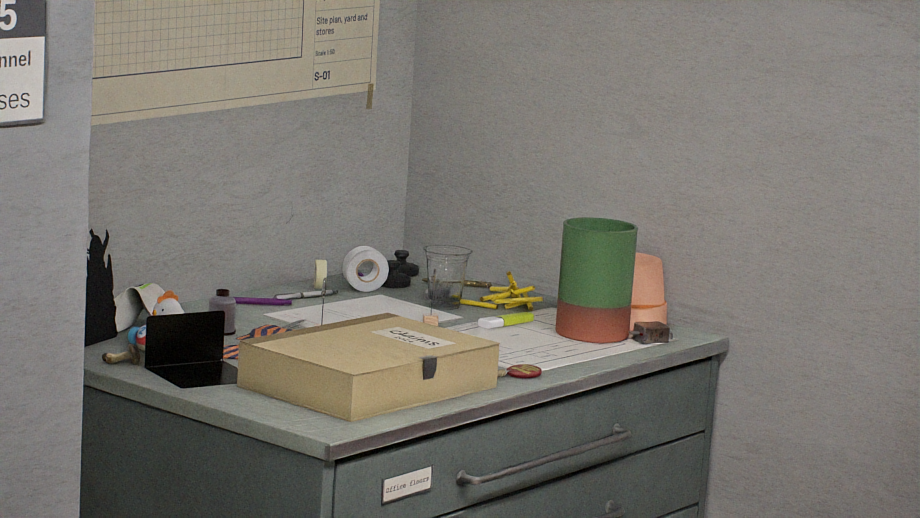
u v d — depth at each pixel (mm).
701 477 4049
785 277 3936
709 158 4007
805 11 3846
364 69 4306
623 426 3809
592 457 3751
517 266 4316
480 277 4378
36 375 2302
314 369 3342
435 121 4403
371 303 4075
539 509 3655
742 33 3931
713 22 3967
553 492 3678
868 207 3814
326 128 4253
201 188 4019
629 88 4099
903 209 3772
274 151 4151
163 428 3415
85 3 2263
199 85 3961
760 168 3941
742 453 4038
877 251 3813
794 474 3973
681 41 4015
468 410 3433
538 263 4283
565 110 4198
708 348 3957
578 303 3882
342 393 3308
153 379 3470
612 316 3885
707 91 3992
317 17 4171
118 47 3795
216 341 3596
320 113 4232
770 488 4009
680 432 3959
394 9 4345
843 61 3810
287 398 3388
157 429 3424
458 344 3511
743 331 4005
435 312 4038
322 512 3225
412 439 3377
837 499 3922
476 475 3501
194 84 3951
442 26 4363
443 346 3492
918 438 3806
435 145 4411
